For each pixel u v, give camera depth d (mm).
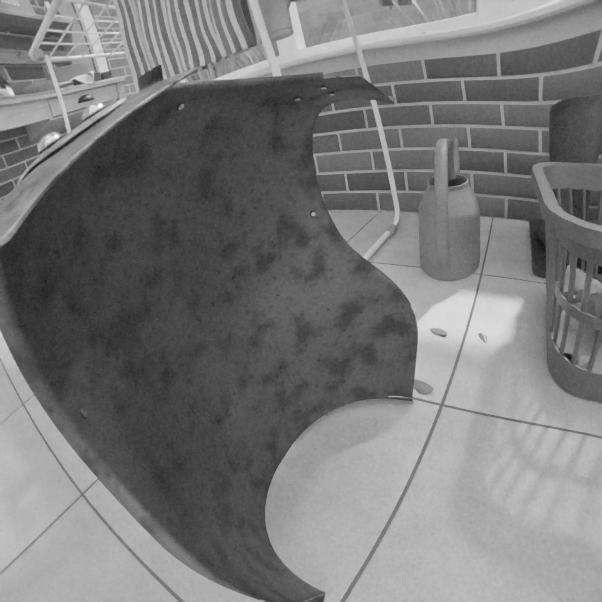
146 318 260
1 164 1385
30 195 60
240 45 599
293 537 336
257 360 386
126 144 187
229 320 357
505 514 290
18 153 1447
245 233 346
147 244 247
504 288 649
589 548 238
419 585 255
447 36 710
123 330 234
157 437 241
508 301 610
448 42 737
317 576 288
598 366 376
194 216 286
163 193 246
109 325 218
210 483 272
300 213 377
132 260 236
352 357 447
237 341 365
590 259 274
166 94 182
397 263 836
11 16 1197
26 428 562
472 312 612
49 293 157
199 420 302
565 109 459
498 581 237
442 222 612
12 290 121
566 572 229
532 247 716
